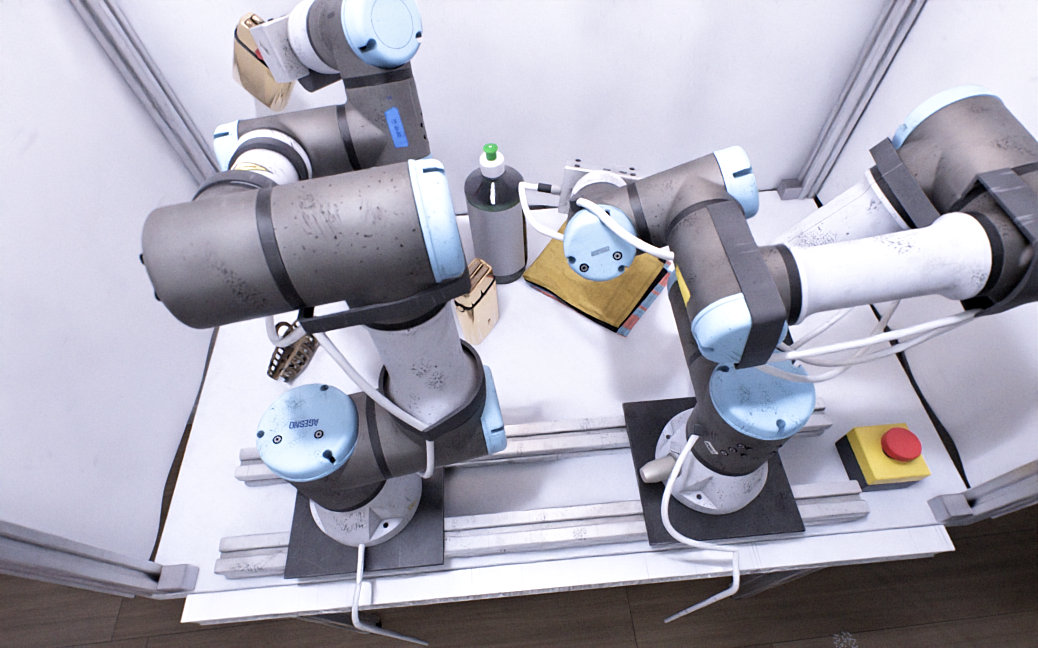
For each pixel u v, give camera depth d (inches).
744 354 15.04
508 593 25.64
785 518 24.09
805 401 18.34
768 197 37.64
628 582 25.52
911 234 14.63
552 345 31.56
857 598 55.16
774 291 13.98
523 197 22.28
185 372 29.59
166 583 24.11
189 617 24.40
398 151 18.74
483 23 27.07
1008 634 53.04
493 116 31.62
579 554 25.25
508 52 28.46
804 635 53.52
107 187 25.19
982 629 53.34
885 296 14.75
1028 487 21.90
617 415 27.33
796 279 14.37
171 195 29.82
